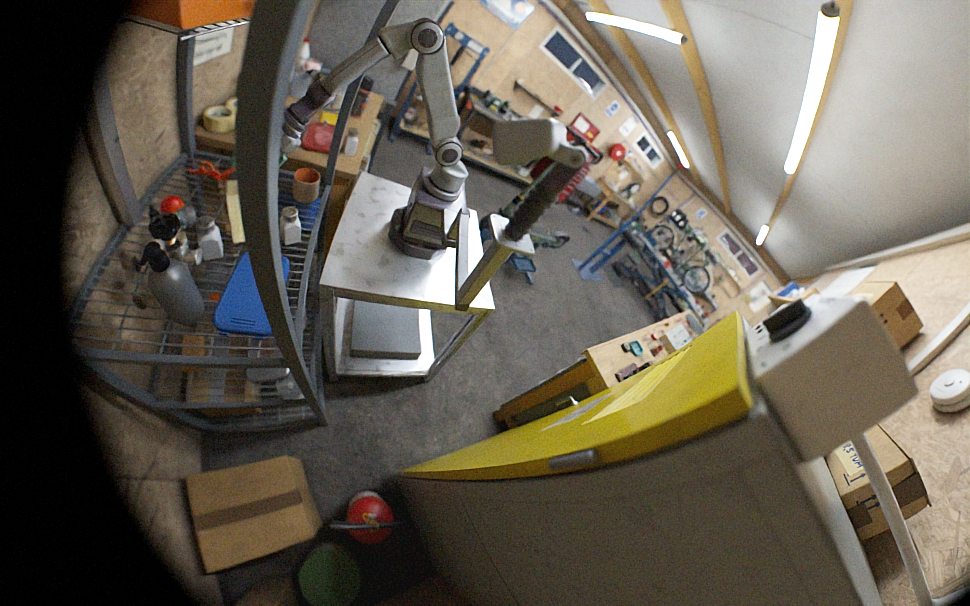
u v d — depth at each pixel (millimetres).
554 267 3044
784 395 119
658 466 135
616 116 4188
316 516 340
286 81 84
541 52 2688
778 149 1746
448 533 347
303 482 381
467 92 2402
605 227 6169
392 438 809
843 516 100
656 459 138
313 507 356
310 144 515
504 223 317
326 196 540
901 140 540
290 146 262
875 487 75
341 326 859
